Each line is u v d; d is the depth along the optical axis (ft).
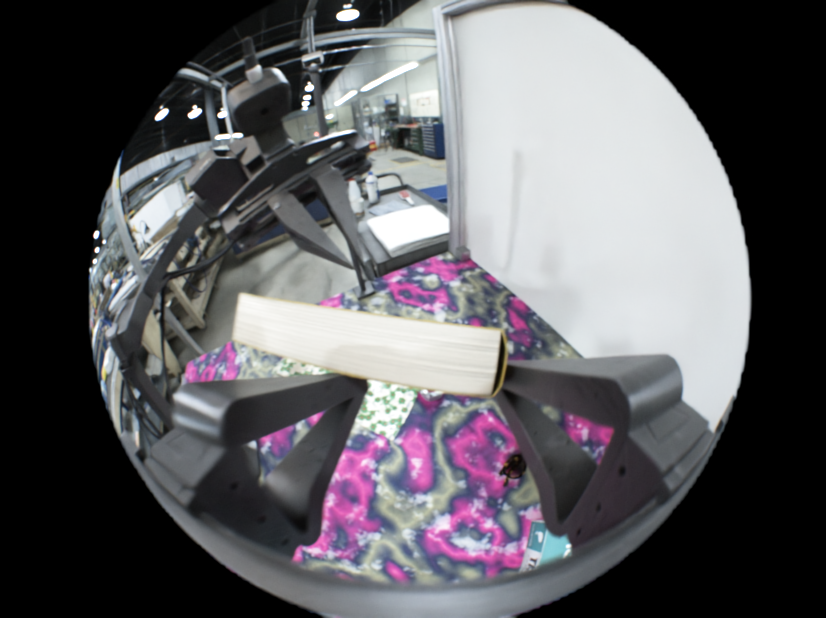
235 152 0.591
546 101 1.086
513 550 0.792
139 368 0.584
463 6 0.826
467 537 0.919
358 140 0.646
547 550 0.600
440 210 4.221
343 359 0.264
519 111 1.319
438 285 2.523
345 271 7.771
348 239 0.599
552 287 1.833
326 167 0.593
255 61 0.257
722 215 0.355
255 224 0.648
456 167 2.168
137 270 2.742
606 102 0.737
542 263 1.842
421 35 8.972
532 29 0.717
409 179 14.731
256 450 1.311
